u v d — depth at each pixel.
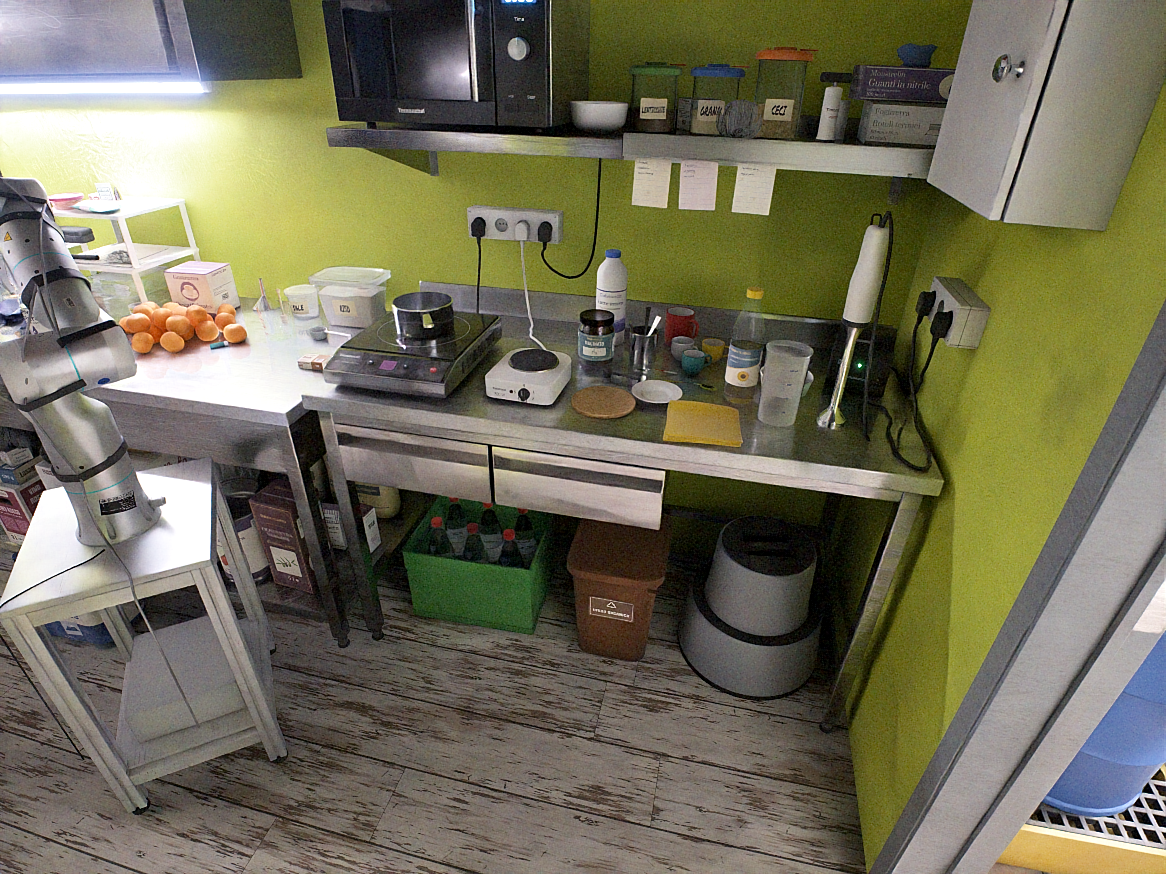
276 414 1.457
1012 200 0.822
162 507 1.355
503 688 1.772
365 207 1.898
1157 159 0.721
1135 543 0.760
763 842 1.423
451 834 1.425
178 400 1.508
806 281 1.717
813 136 1.454
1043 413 0.916
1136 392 0.702
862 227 1.617
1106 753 1.235
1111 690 0.879
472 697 1.744
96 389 1.555
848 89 1.473
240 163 1.916
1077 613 0.829
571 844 1.413
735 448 1.293
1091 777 1.277
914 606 1.329
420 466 1.518
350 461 1.562
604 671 1.831
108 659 1.813
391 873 1.349
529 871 1.362
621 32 1.520
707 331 1.834
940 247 1.465
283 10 1.626
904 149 1.154
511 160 1.733
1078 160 0.782
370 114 1.365
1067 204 0.809
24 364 1.051
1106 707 0.896
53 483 1.880
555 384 1.419
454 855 1.386
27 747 1.564
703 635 1.764
